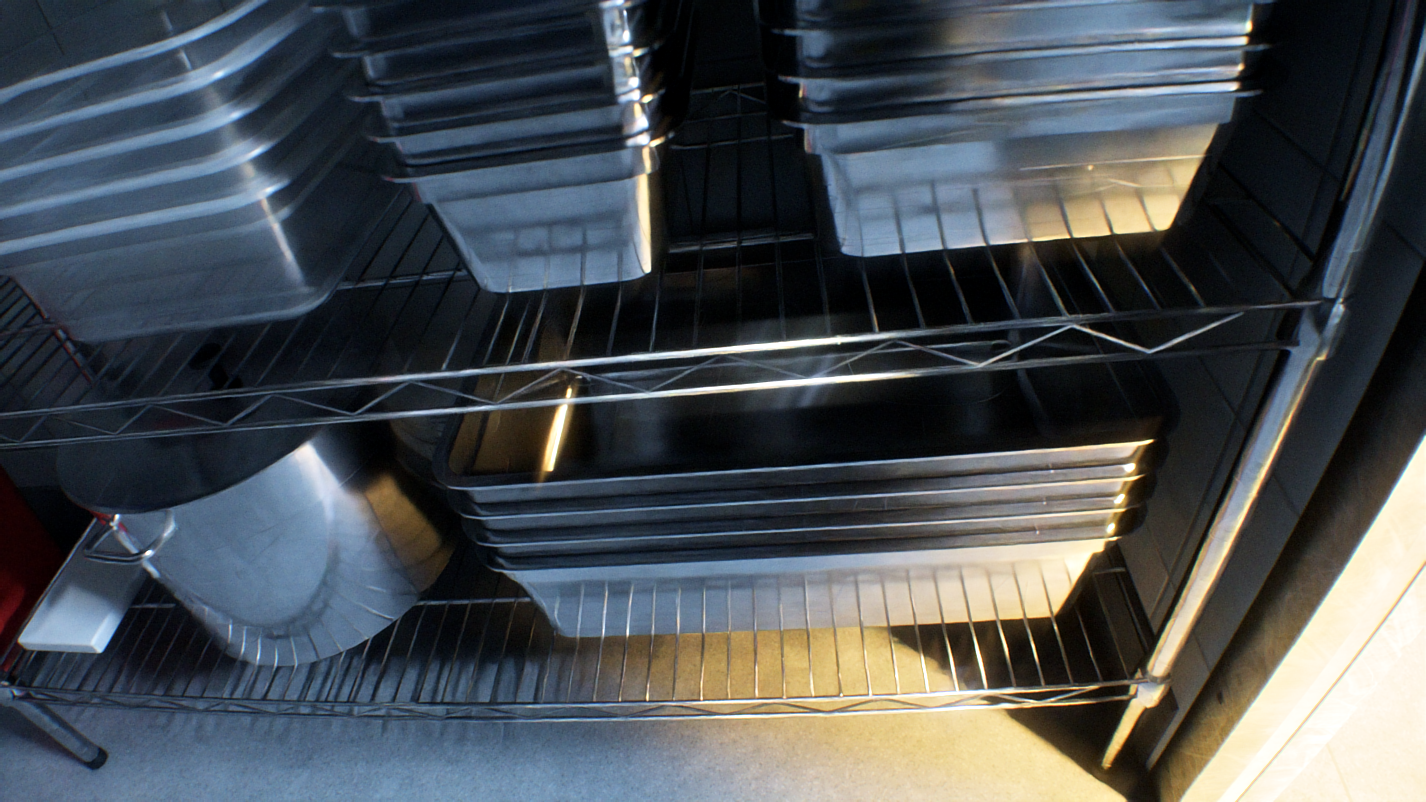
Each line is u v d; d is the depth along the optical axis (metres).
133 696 0.754
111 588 0.845
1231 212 0.541
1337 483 0.440
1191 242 0.605
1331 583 0.449
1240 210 0.528
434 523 0.802
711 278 0.790
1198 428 0.620
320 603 0.716
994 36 0.350
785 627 0.696
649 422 0.802
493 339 0.456
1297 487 0.485
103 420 0.695
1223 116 0.364
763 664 0.908
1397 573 0.441
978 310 0.791
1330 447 0.448
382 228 0.838
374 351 0.716
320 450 0.653
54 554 1.054
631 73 0.376
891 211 0.420
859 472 0.543
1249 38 0.333
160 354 0.767
